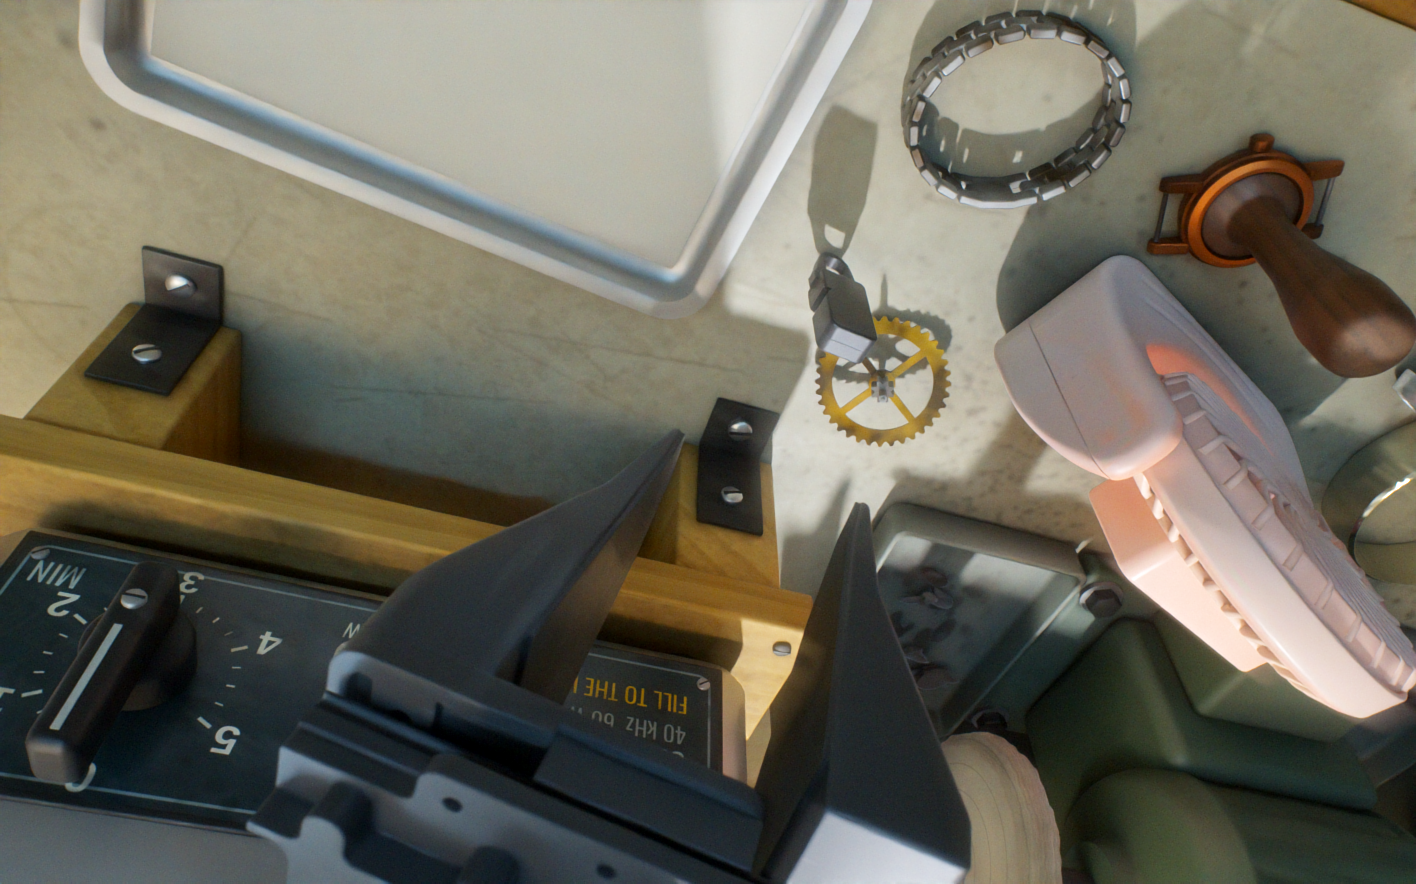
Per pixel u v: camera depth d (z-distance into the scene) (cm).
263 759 24.1
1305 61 28.5
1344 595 24.4
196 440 32.9
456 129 29.5
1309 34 28.0
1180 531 25.5
